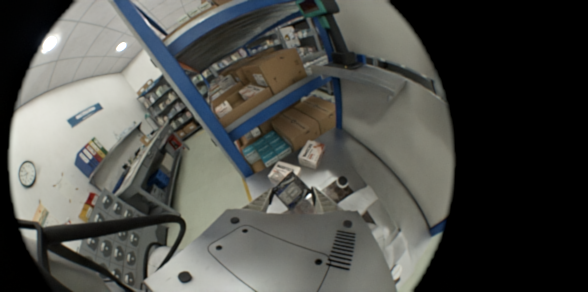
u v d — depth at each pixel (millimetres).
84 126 1018
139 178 1225
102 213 728
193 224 1364
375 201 183
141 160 1343
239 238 60
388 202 164
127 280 527
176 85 309
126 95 2228
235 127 466
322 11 85
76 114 854
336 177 309
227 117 466
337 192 278
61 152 570
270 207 407
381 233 108
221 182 1623
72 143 771
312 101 644
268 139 759
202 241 60
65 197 509
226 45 764
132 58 1979
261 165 788
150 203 1564
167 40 235
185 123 3626
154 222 67
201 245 57
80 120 938
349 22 86
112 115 1684
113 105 1750
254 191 486
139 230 1044
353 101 284
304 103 678
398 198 139
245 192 1334
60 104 506
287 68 363
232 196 1384
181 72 281
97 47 656
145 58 2158
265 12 282
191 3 1179
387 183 193
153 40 198
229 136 461
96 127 1265
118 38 912
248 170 551
